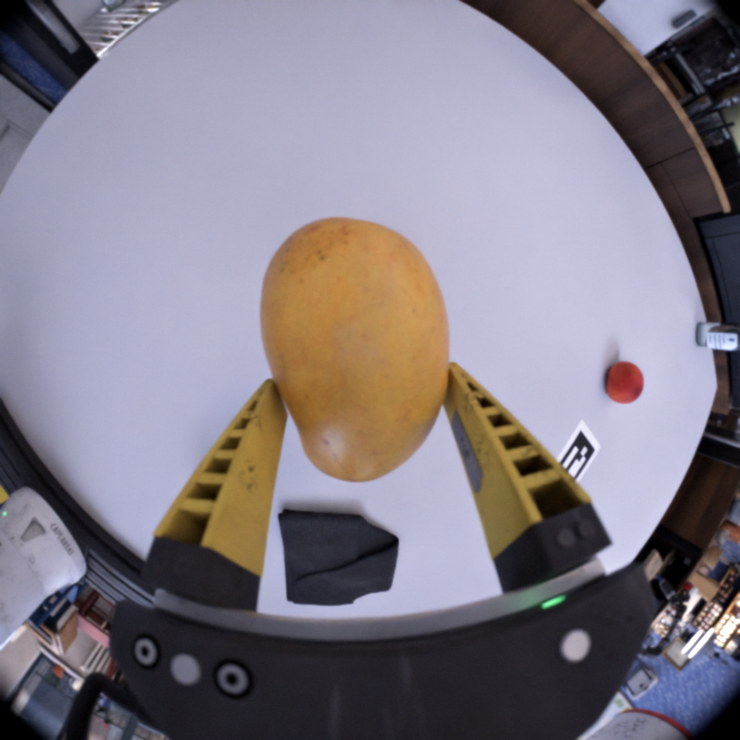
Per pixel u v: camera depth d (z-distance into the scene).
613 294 0.259
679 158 0.212
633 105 0.211
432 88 0.202
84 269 0.174
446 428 0.241
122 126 0.156
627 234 0.257
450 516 0.254
